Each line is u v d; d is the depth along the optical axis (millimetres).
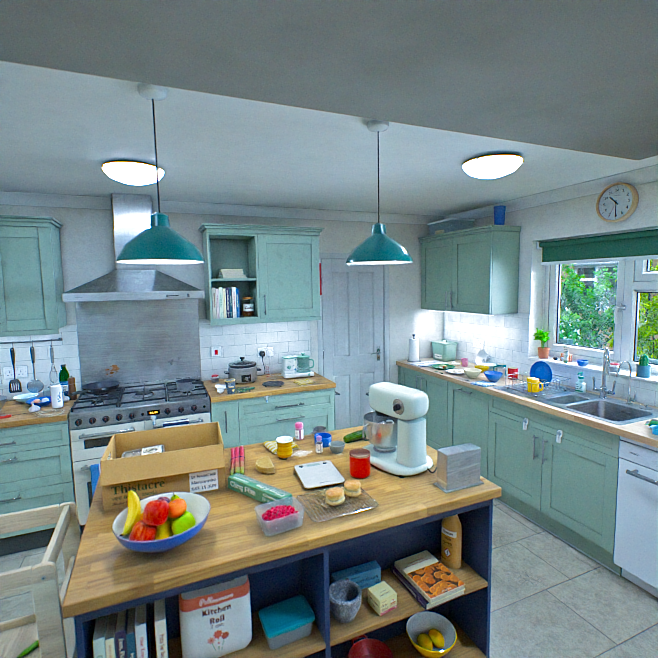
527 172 2686
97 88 1455
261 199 3386
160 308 3474
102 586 1157
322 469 1823
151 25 1010
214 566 1238
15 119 1708
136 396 3176
